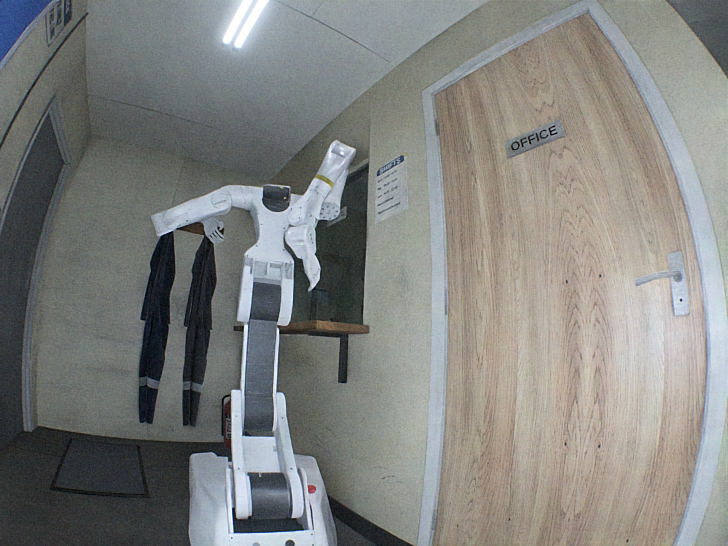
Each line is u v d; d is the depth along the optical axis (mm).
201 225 2463
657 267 544
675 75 455
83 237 1849
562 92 790
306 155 2301
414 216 1259
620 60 607
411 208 1281
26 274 1337
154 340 1985
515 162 929
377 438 1194
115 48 1185
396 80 1526
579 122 744
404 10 1177
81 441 1431
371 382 1290
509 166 947
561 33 775
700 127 421
